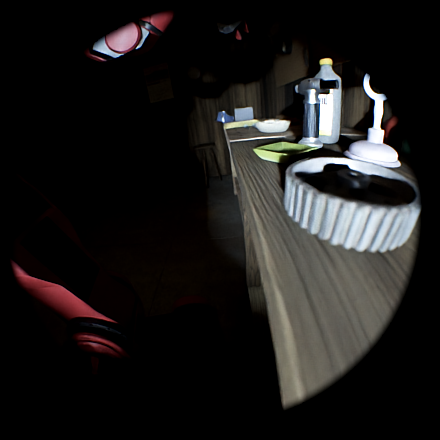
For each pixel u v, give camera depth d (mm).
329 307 69
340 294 73
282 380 64
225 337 784
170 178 2617
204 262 1266
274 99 1662
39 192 250
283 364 65
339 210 93
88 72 1954
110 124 2446
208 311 855
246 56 1906
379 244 88
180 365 545
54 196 2305
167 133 2540
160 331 696
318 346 56
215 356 706
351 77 534
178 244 1491
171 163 2808
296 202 122
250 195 182
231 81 2111
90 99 2198
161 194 2564
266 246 113
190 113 2377
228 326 833
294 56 932
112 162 2460
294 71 1010
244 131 754
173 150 2688
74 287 291
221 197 2168
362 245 90
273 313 89
